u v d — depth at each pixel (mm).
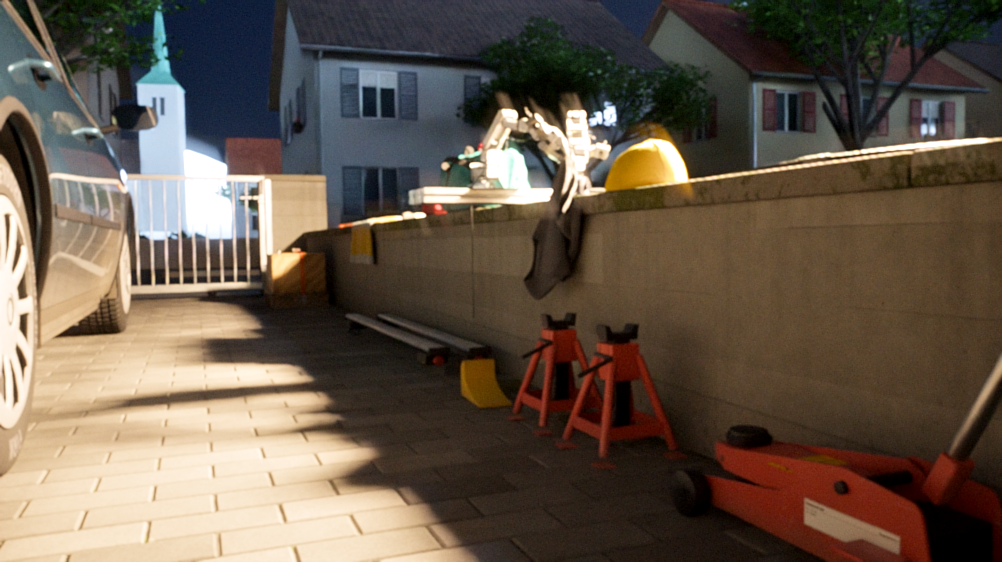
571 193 1999
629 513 1247
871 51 27553
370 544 1134
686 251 1608
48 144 1859
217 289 6678
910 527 876
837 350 1238
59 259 2126
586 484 1399
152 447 1711
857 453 1081
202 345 3446
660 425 1557
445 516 1245
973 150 982
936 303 1069
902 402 1126
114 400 2236
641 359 1572
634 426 1535
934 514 938
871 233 1167
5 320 1454
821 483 1000
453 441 1714
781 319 1354
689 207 1593
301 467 1536
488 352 2509
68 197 2127
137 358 3067
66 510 1303
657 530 1172
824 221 1253
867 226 1174
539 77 19538
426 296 3430
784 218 1338
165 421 1971
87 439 1782
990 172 962
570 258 2033
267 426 1883
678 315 1642
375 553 1102
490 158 2351
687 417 1624
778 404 1368
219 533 1197
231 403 2165
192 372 2713
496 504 1299
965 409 1033
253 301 6154
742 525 1191
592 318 2000
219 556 1108
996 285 988
